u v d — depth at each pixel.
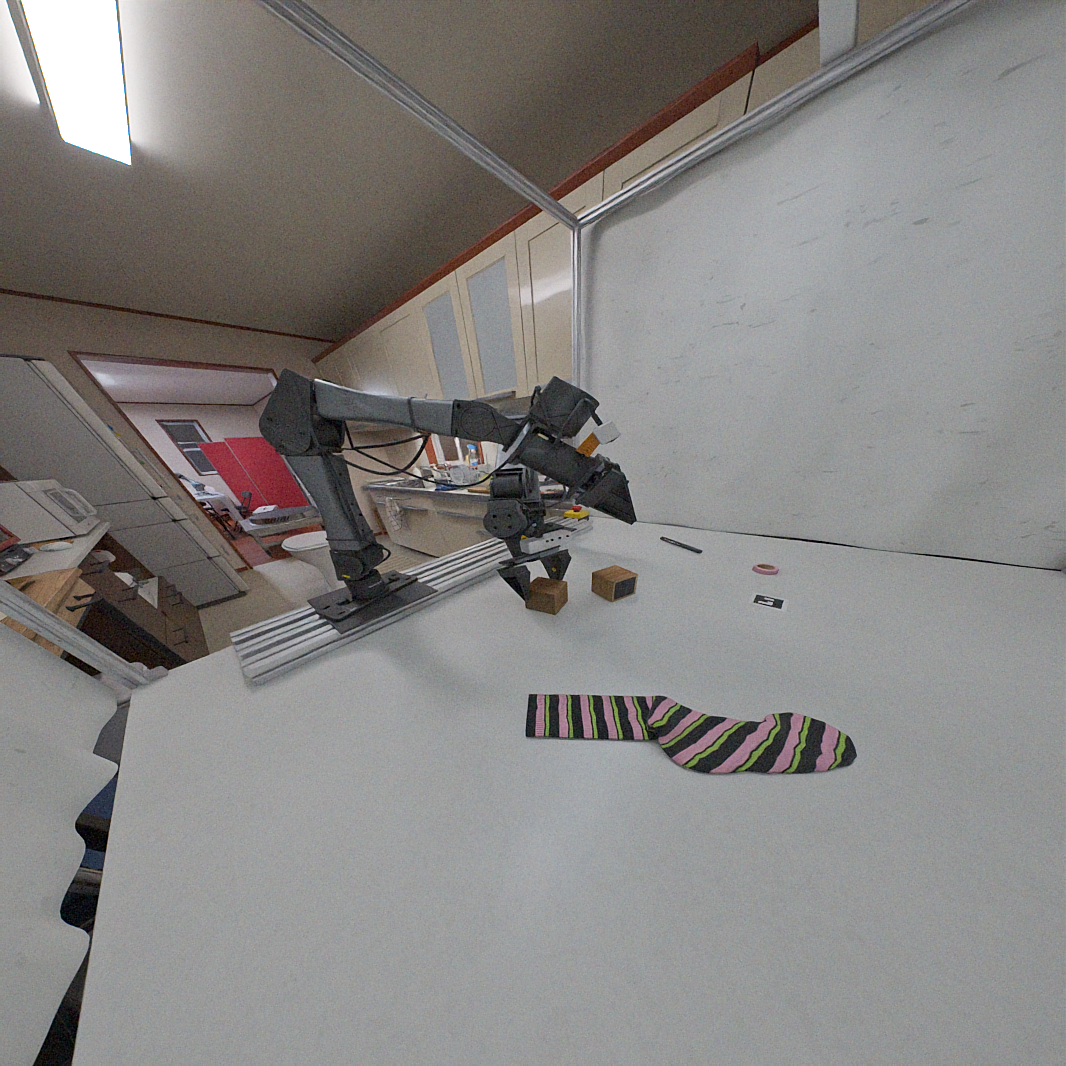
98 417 1.512
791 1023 0.160
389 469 3.389
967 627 0.438
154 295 1.744
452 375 1.702
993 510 0.586
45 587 0.713
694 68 0.839
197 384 3.748
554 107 0.912
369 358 2.088
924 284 0.512
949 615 0.467
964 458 0.567
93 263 1.439
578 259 0.768
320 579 2.415
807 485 0.745
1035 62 0.385
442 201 1.230
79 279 1.550
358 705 0.383
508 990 0.176
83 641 0.391
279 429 0.374
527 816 0.257
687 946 0.187
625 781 0.278
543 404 0.350
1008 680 0.350
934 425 0.573
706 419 0.799
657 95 0.900
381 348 1.945
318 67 0.776
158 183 1.059
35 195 1.069
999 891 0.199
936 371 0.544
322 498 0.436
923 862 0.214
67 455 1.481
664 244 0.675
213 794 0.293
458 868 0.229
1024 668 0.364
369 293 1.902
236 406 5.242
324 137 0.948
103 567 1.014
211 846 0.253
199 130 0.901
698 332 0.715
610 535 0.950
